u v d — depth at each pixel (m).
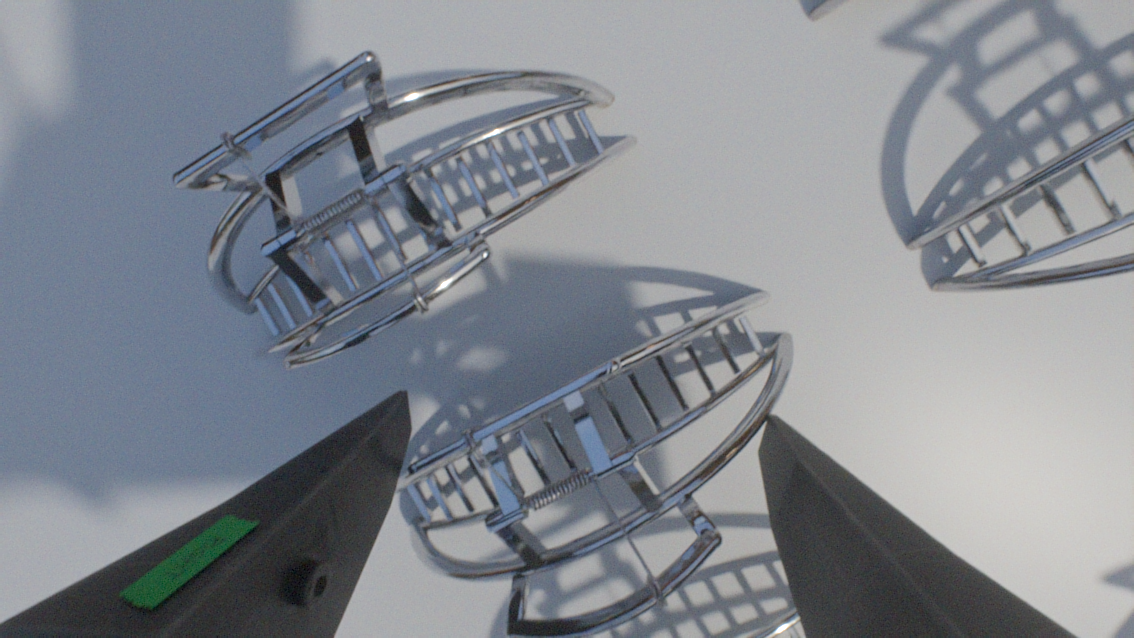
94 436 0.148
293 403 0.141
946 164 0.120
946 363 0.125
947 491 0.128
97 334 0.144
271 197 0.087
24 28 0.136
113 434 0.147
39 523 0.153
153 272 0.141
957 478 0.128
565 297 0.131
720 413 0.131
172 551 0.063
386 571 0.144
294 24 0.130
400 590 0.144
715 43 0.121
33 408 0.148
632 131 0.125
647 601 0.084
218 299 0.140
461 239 0.093
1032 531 0.127
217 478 0.146
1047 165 0.096
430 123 0.129
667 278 0.128
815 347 0.127
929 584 0.064
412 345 0.136
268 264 0.137
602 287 0.130
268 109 0.133
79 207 0.140
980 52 0.117
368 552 0.093
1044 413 0.124
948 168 0.120
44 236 0.142
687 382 0.131
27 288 0.144
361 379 0.139
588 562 0.139
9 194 0.142
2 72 0.138
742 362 0.129
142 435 0.146
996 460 0.126
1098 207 0.118
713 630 0.138
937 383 0.125
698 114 0.124
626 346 0.131
